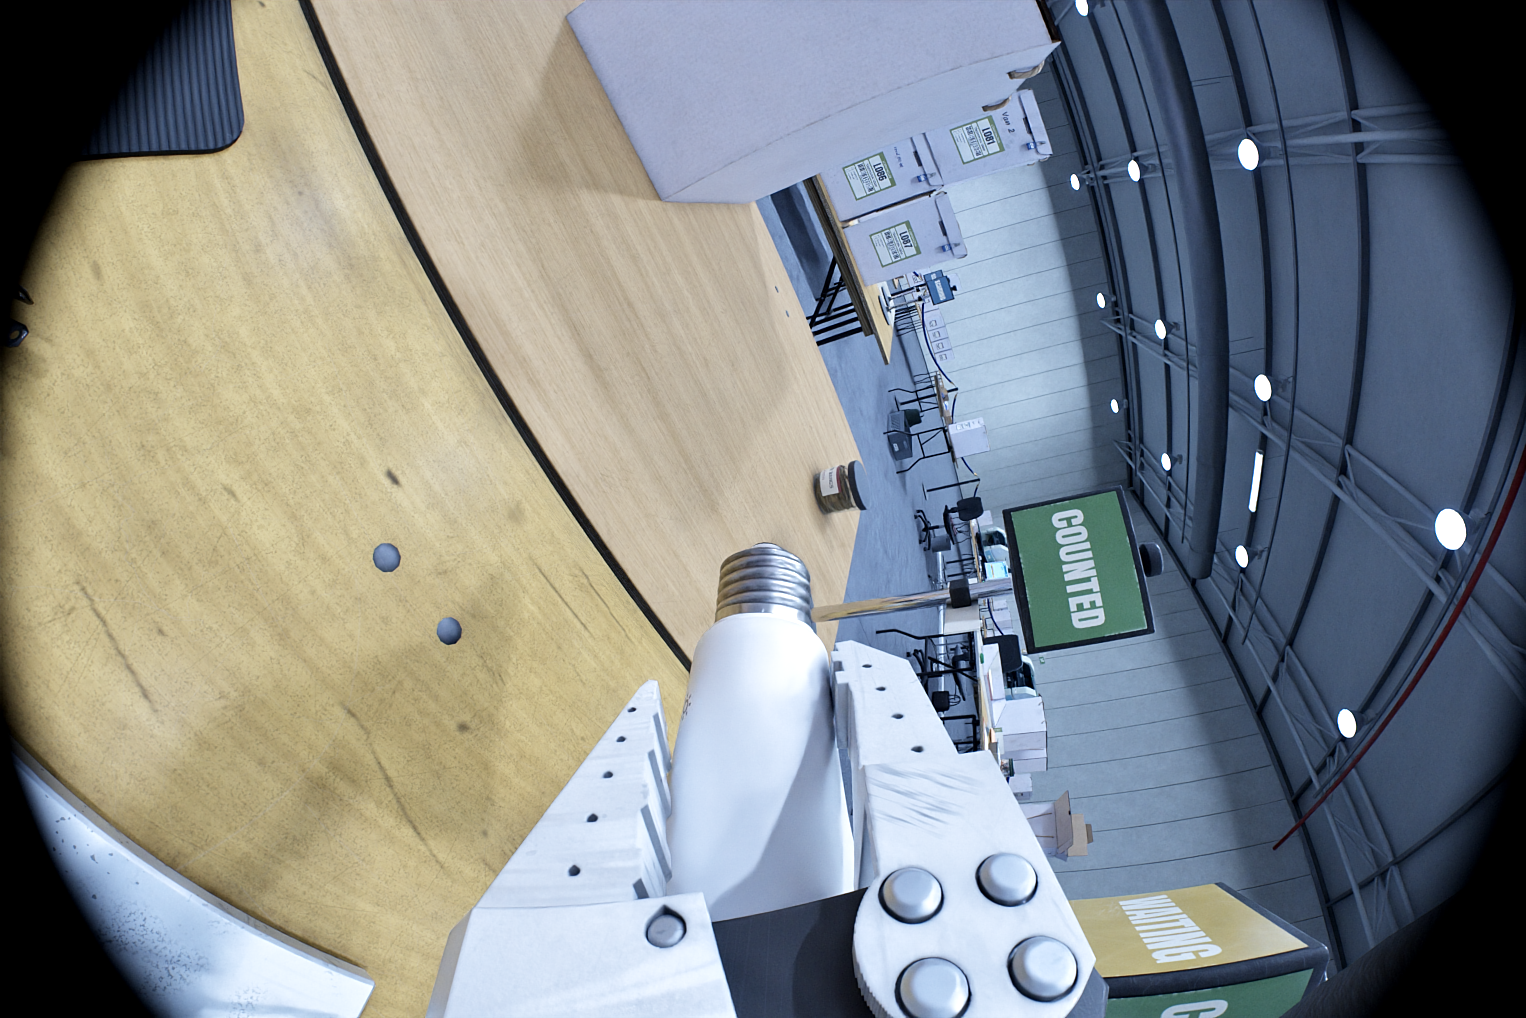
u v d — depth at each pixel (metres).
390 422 0.175
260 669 0.111
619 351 0.335
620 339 0.338
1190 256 7.145
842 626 2.805
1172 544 16.076
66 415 0.058
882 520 4.388
